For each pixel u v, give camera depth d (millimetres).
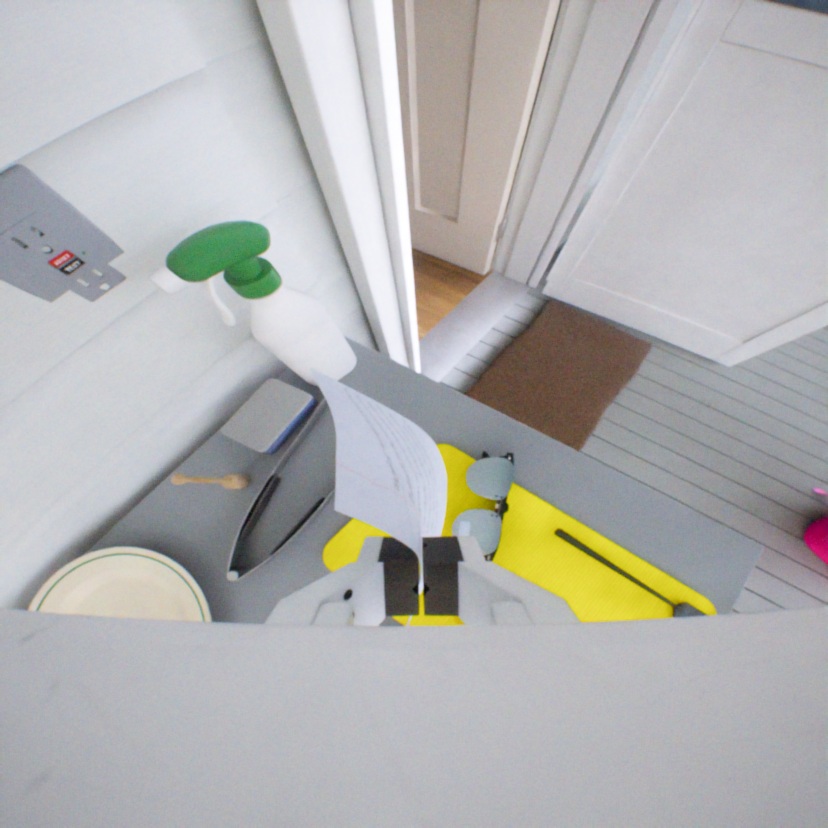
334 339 343
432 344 1262
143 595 332
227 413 428
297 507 366
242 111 208
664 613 309
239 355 378
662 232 862
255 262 222
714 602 313
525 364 1208
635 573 324
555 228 1037
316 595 60
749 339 1024
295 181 280
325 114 218
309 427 390
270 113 223
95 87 142
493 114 768
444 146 928
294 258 339
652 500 354
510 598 61
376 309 485
